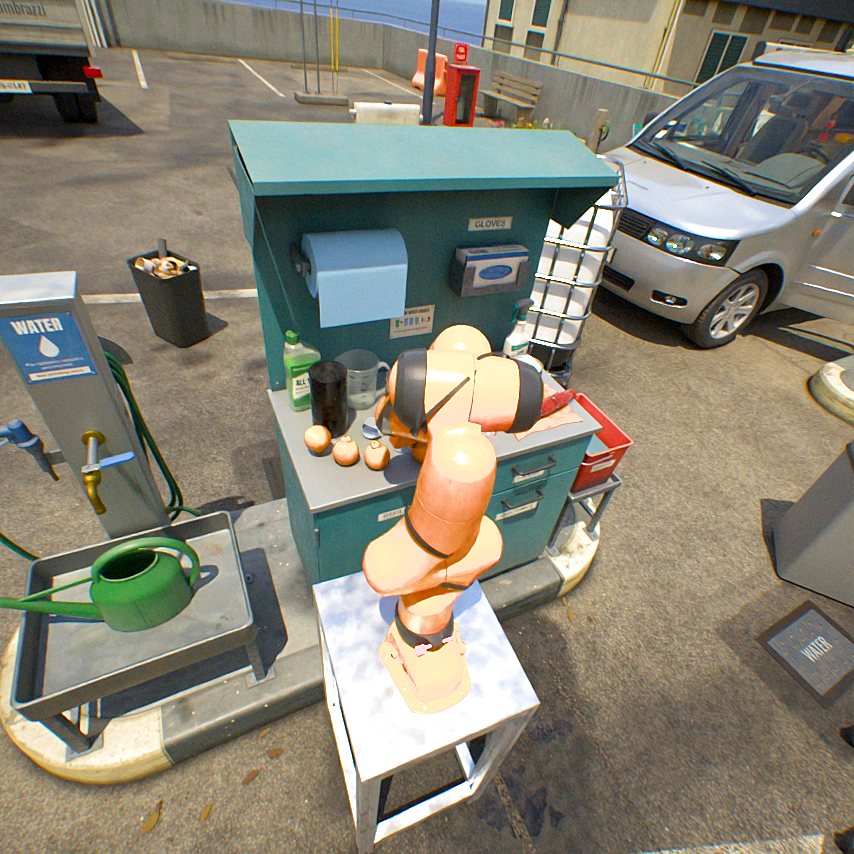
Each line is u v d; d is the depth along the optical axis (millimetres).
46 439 2500
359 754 921
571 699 1832
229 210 5120
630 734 1765
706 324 3735
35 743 1433
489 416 660
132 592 1307
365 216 1292
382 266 1220
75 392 1201
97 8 12045
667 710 1842
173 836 1426
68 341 1121
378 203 1285
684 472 2853
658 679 1927
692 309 3615
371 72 14674
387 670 1040
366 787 927
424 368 641
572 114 9598
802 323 4598
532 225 1544
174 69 11143
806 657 2062
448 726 973
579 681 1887
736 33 11000
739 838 1574
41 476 2325
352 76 13588
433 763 1631
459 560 834
